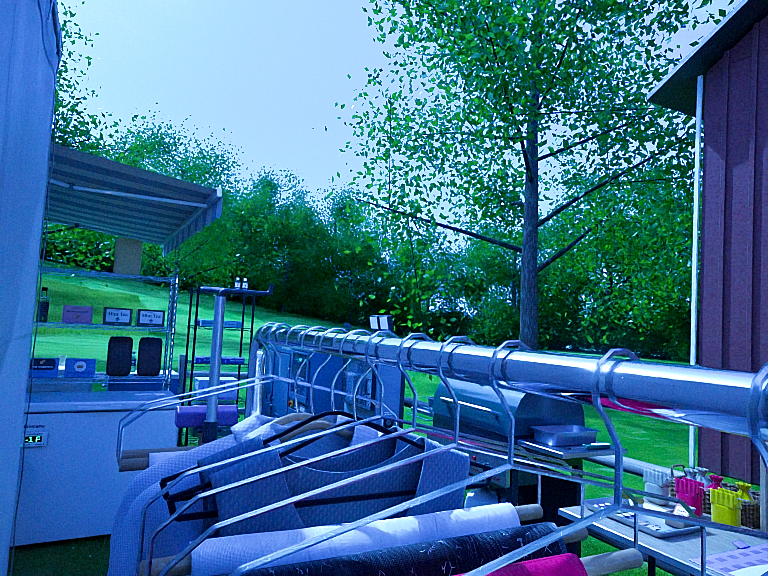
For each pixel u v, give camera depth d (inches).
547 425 111.26
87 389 201.49
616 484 13.04
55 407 130.84
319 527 22.33
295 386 32.77
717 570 63.72
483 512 25.61
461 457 27.97
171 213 162.21
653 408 11.87
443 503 27.10
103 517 134.95
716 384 10.72
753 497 86.65
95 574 118.30
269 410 209.69
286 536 21.33
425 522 24.10
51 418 130.55
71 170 128.51
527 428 108.81
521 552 11.59
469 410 119.76
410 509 25.93
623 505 13.06
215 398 51.41
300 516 25.26
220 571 19.65
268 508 15.68
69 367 156.35
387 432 26.37
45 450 129.84
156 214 166.47
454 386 127.77
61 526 130.93
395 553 20.43
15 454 48.73
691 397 11.04
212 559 19.67
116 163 118.83
